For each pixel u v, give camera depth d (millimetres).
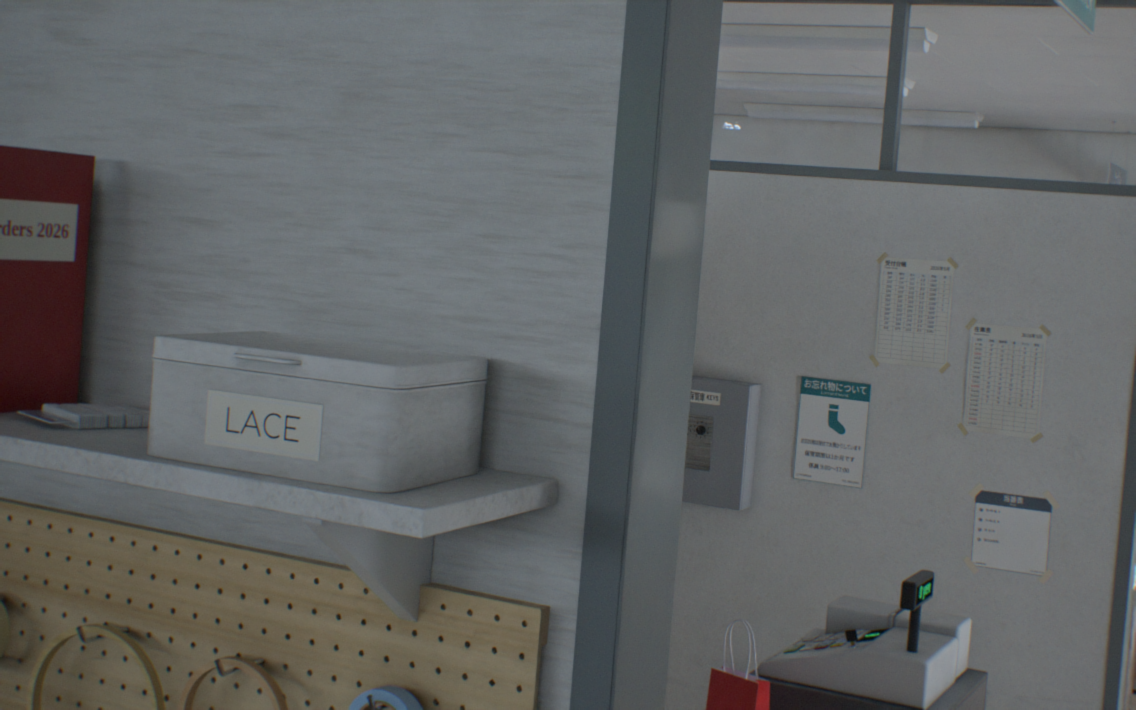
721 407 4628
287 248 1369
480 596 1267
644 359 1227
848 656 3119
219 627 1376
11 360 1360
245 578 1364
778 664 3180
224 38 1399
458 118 1296
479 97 1288
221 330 1399
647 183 1221
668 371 1272
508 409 1275
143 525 1435
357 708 1265
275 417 1153
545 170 1262
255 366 1160
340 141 1346
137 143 1440
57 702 1455
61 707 1453
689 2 1245
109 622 1429
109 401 1453
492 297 1282
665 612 1311
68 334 1418
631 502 1228
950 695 3177
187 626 1391
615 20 1236
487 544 1283
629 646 1249
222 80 1399
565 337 1254
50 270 1392
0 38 1512
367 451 1125
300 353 1149
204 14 1408
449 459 1198
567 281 1253
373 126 1331
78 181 1413
